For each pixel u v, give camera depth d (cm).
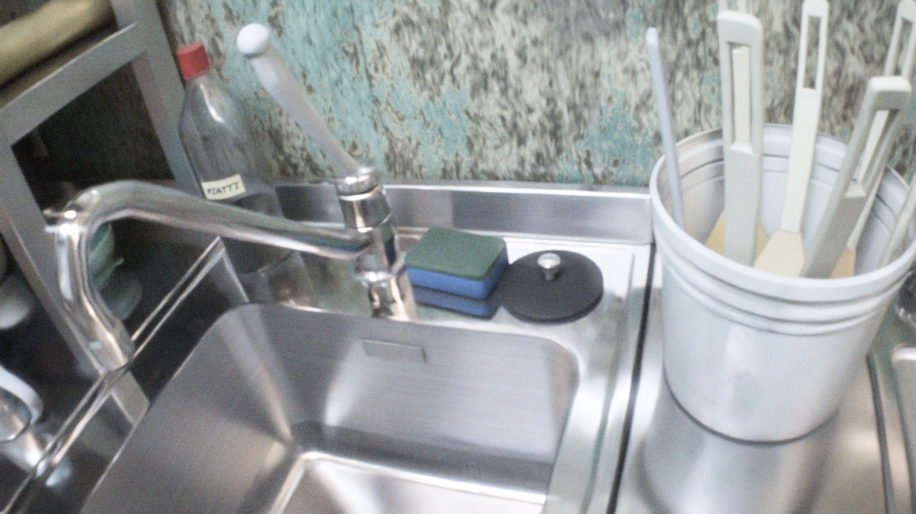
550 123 64.8
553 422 65.7
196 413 64.9
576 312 60.0
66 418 57.7
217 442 68.2
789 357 37.2
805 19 42.6
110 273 79.3
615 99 60.8
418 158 72.7
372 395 73.1
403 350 65.7
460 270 63.5
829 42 49.3
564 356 57.9
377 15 62.9
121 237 87.2
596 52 58.4
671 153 40.8
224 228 44.6
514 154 68.4
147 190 36.8
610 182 66.8
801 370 37.8
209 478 66.5
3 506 48.0
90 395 60.6
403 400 71.8
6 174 50.2
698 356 42.9
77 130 89.0
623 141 63.3
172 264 78.5
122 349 34.9
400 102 68.7
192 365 64.5
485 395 66.6
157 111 72.6
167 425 60.5
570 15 56.9
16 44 56.6
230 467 70.2
